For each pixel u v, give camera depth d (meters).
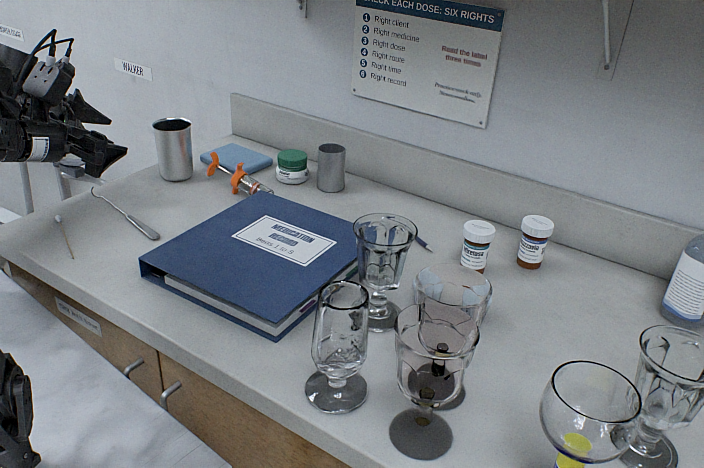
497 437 0.719
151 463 0.750
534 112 1.062
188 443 0.779
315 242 1.001
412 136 1.222
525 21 1.009
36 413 0.807
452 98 1.131
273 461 0.851
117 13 1.575
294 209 1.095
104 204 1.149
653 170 0.989
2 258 2.549
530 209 1.117
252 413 0.831
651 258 1.028
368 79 1.218
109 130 1.805
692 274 0.877
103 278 0.947
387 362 0.819
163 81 1.580
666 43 0.907
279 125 1.384
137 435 0.785
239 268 0.925
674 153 0.962
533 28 1.006
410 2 1.102
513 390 0.786
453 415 0.744
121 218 1.108
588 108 1.008
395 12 1.126
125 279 0.948
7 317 0.970
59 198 2.143
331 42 1.240
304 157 1.254
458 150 1.176
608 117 0.996
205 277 0.901
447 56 1.103
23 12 1.810
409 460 0.684
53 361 0.891
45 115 0.804
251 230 1.023
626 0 0.907
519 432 0.727
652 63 0.928
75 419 0.802
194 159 1.345
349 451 0.704
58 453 0.755
